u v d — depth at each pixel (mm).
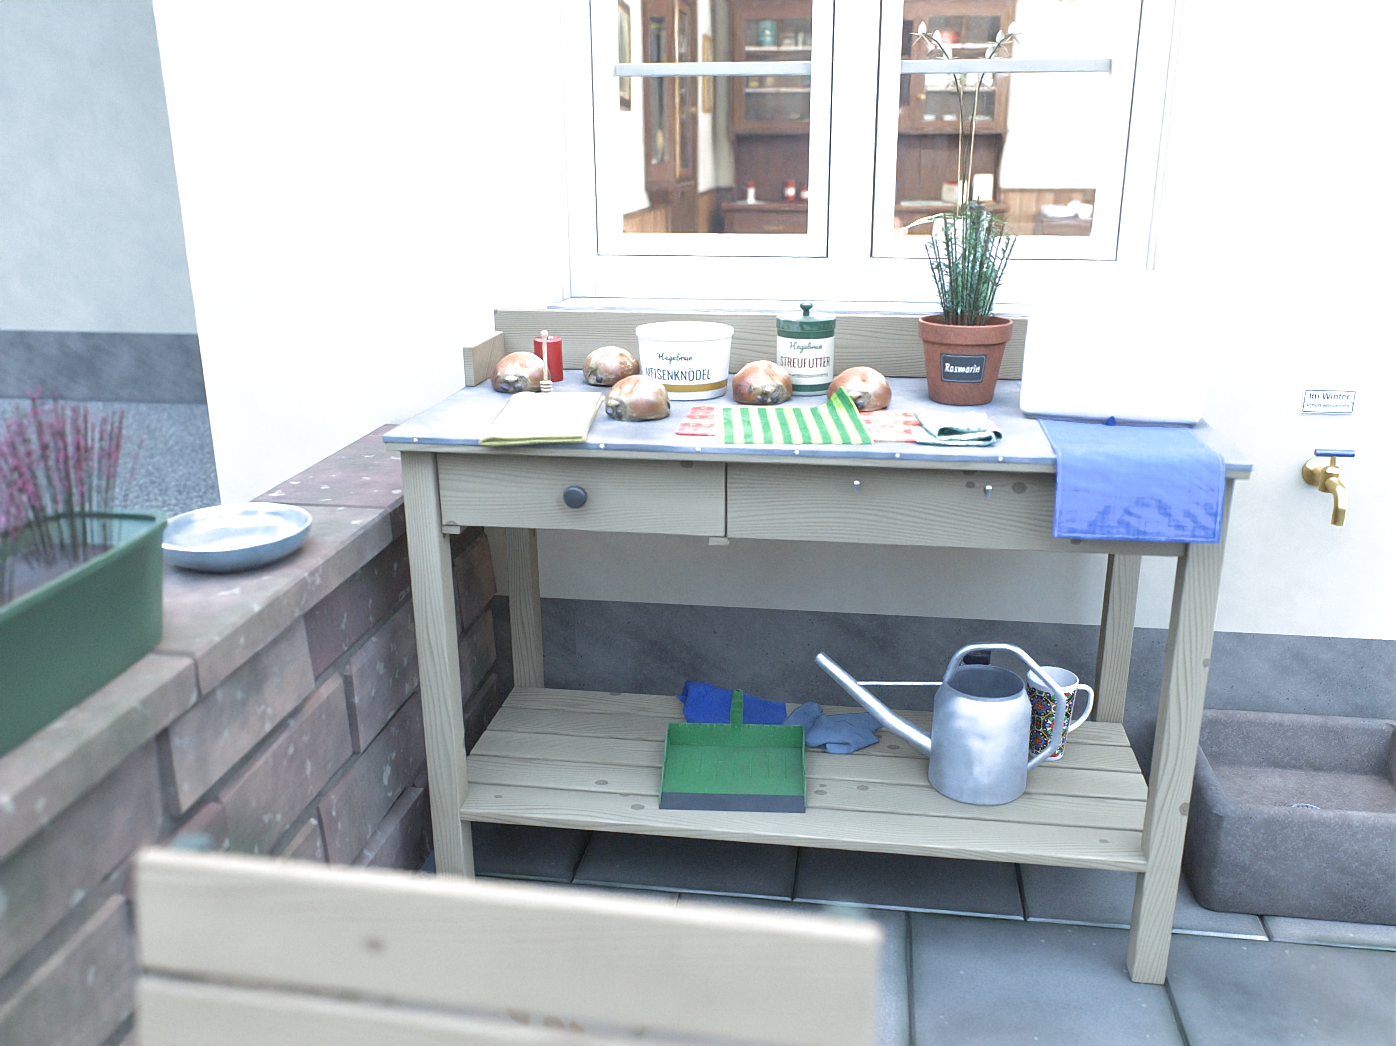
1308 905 2019
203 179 2334
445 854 1987
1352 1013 1812
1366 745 2292
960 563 2360
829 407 1873
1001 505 1681
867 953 620
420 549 1819
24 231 5918
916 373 2138
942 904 2073
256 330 2416
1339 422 2176
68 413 5869
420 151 2258
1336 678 2326
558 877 2152
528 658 2381
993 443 1679
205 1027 692
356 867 1876
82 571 1198
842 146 2215
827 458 1654
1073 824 1915
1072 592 2347
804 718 2253
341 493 1946
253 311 2405
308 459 2489
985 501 1682
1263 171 2064
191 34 2250
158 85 5597
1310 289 2113
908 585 2390
